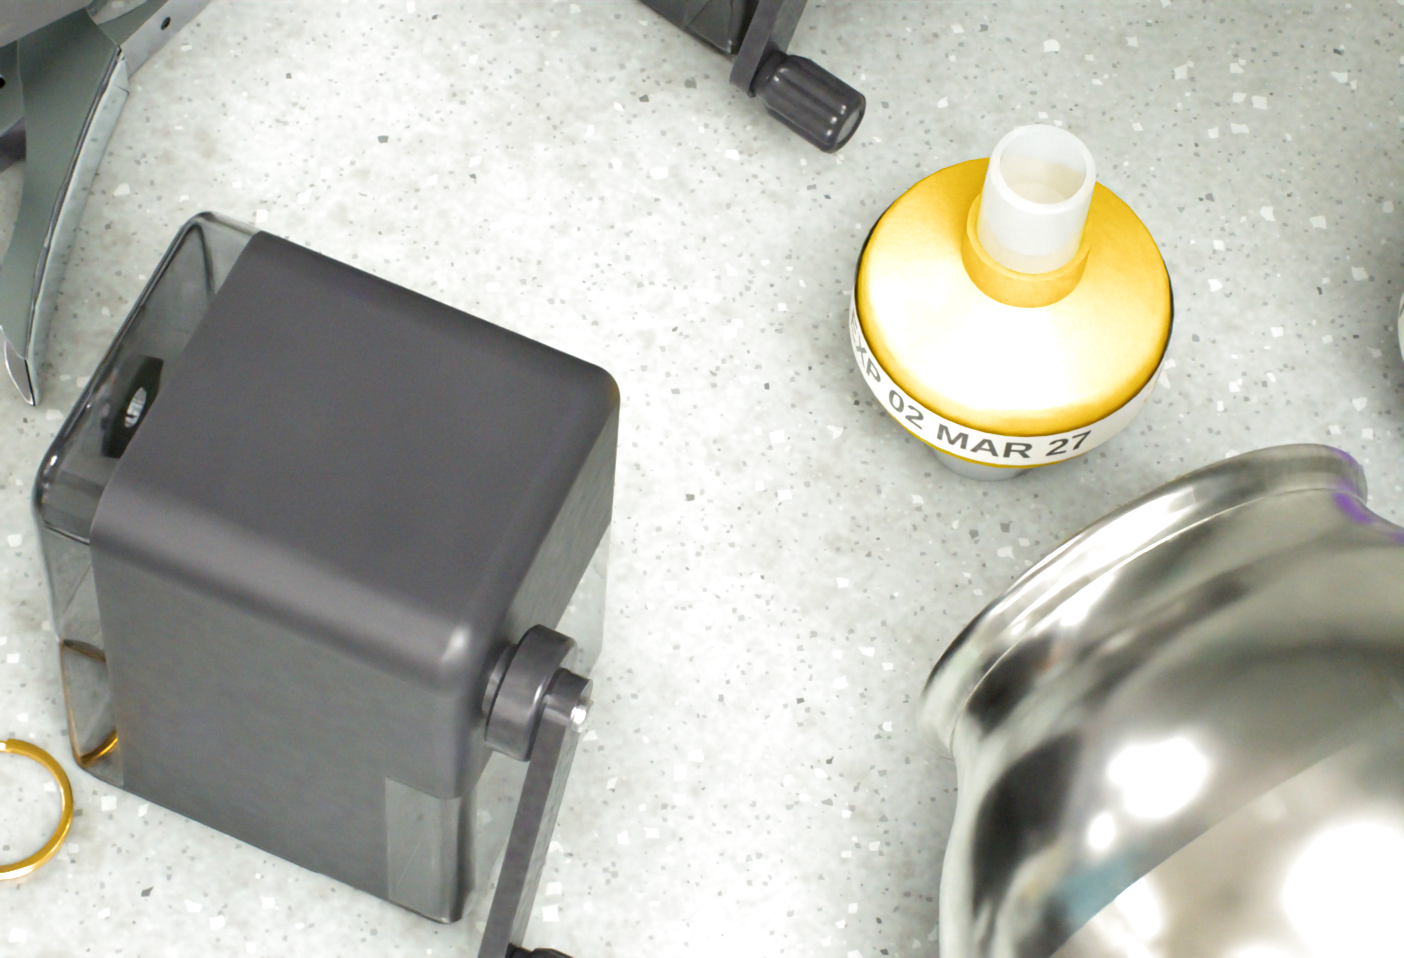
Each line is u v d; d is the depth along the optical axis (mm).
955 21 942
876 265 842
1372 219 922
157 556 738
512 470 745
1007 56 938
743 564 870
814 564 871
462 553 736
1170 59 940
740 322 899
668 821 840
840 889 835
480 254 904
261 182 909
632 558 869
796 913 831
